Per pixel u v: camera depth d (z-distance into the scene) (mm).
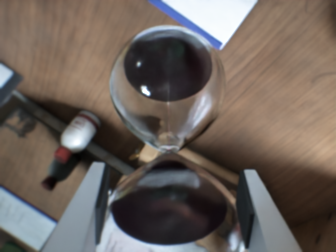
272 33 512
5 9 686
